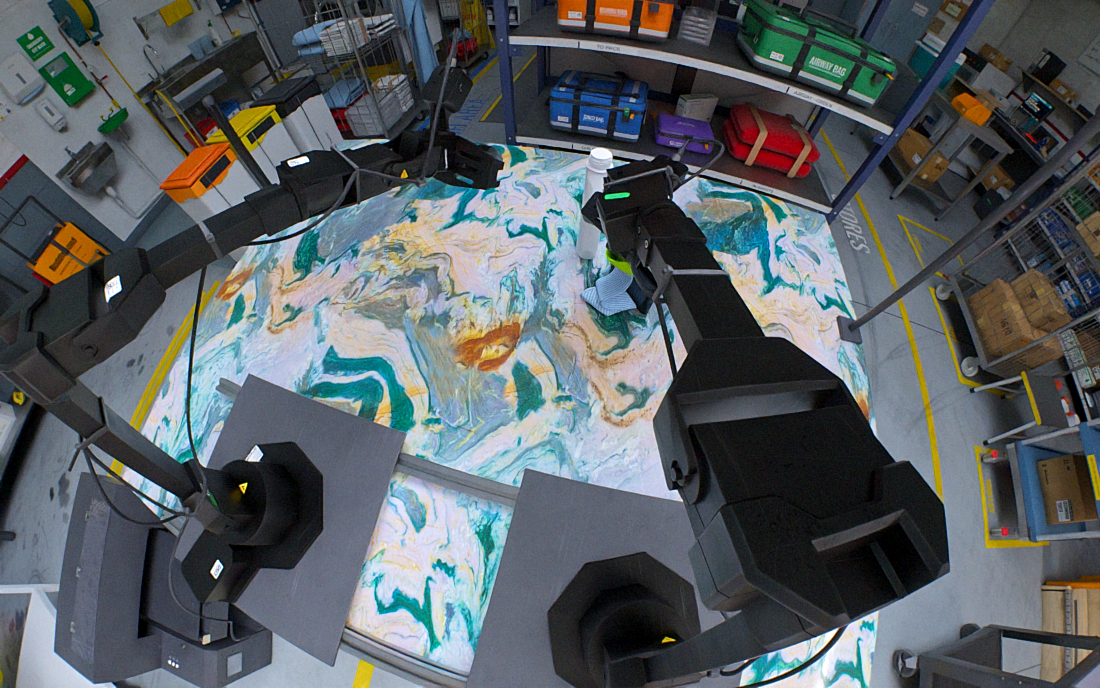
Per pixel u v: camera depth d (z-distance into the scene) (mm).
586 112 1167
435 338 602
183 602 625
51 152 1053
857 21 2123
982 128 1164
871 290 1537
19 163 860
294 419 495
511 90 1103
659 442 145
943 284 1466
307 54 1531
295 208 246
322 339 606
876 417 1201
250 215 219
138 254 166
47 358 103
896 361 1326
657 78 1378
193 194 1113
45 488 979
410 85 2161
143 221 1965
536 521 430
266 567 377
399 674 333
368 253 704
